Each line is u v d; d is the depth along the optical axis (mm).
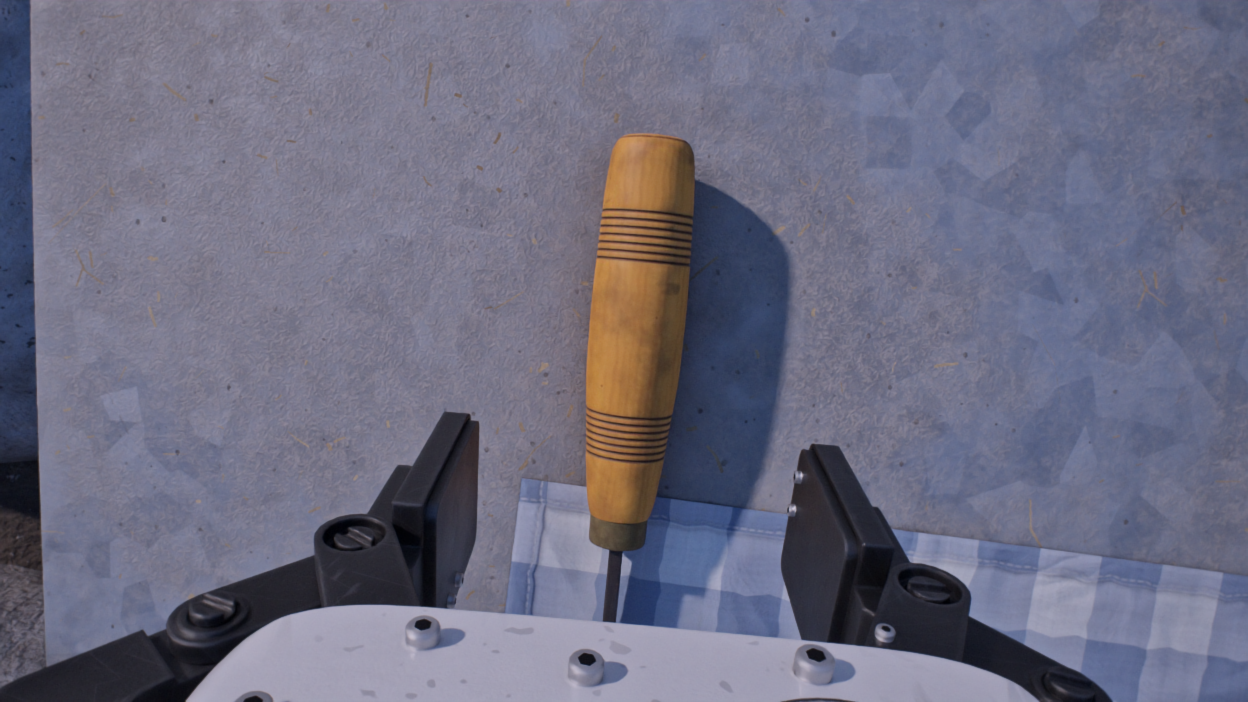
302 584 116
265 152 263
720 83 257
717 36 256
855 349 261
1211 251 255
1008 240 257
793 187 258
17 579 1271
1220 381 258
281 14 260
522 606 269
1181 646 263
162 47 262
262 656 85
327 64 261
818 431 263
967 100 255
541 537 268
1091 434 260
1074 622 264
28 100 871
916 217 258
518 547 268
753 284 261
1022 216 257
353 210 264
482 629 91
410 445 268
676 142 231
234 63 262
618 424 238
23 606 1200
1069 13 252
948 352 260
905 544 263
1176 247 256
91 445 272
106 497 273
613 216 235
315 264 265
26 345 971
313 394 268
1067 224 256
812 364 262
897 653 94
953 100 255
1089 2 252
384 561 114
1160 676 264
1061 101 254
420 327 265
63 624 276
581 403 265
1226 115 252
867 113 256
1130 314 257
